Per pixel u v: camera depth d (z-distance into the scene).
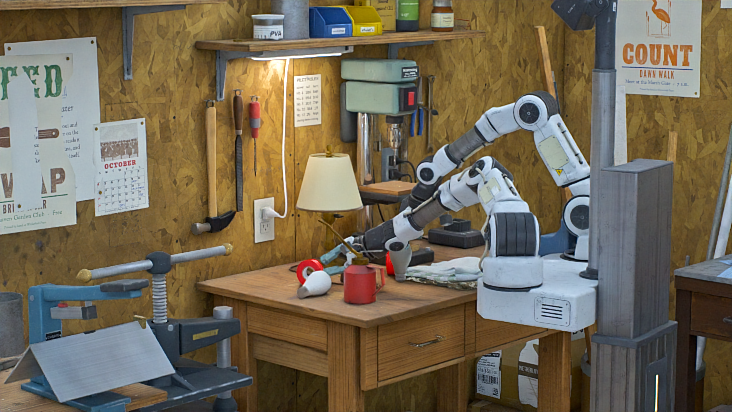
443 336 3.614
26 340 3.447
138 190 3.634
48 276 3.471
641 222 3.178
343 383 3.517
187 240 3.768
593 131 3.262
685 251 4.628
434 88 4.398
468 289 3.713
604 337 3.219
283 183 3.991
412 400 4.487
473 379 4.694
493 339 3.803
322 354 3.585
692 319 3.935
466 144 3.606
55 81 3.422
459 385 4.387
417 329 3.579
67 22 3.430
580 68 4.813
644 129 4.675
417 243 4.309
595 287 3.242
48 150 3.430
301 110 4.005
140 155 3.626
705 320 3.908
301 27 3.772
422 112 4.345
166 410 3.506
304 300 3.597
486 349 3.789
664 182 3.257
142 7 3.499
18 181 3.379
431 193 3.672
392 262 3.783
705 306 3.903
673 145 4.444
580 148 4.851
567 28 4.828
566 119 4.875
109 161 3.560
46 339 2.830
